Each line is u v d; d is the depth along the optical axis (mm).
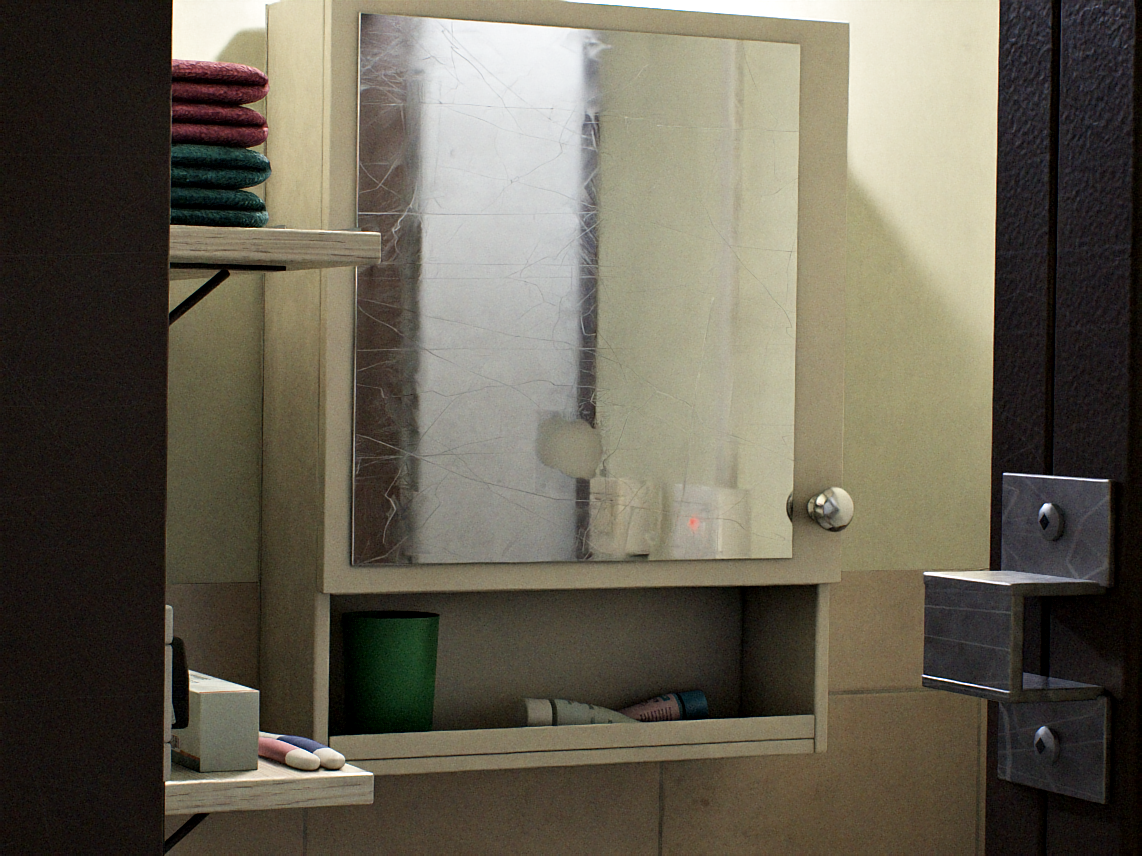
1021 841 437
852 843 2324
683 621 2247
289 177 2040
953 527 2366
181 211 1580
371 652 2040
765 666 2233
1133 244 412
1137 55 412
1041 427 433
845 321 2317
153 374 1246
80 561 1234
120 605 1242
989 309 2377
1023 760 434
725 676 2264
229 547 2095
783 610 2208
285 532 2044
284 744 1654
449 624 2160
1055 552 427
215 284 1651
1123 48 415
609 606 2218
